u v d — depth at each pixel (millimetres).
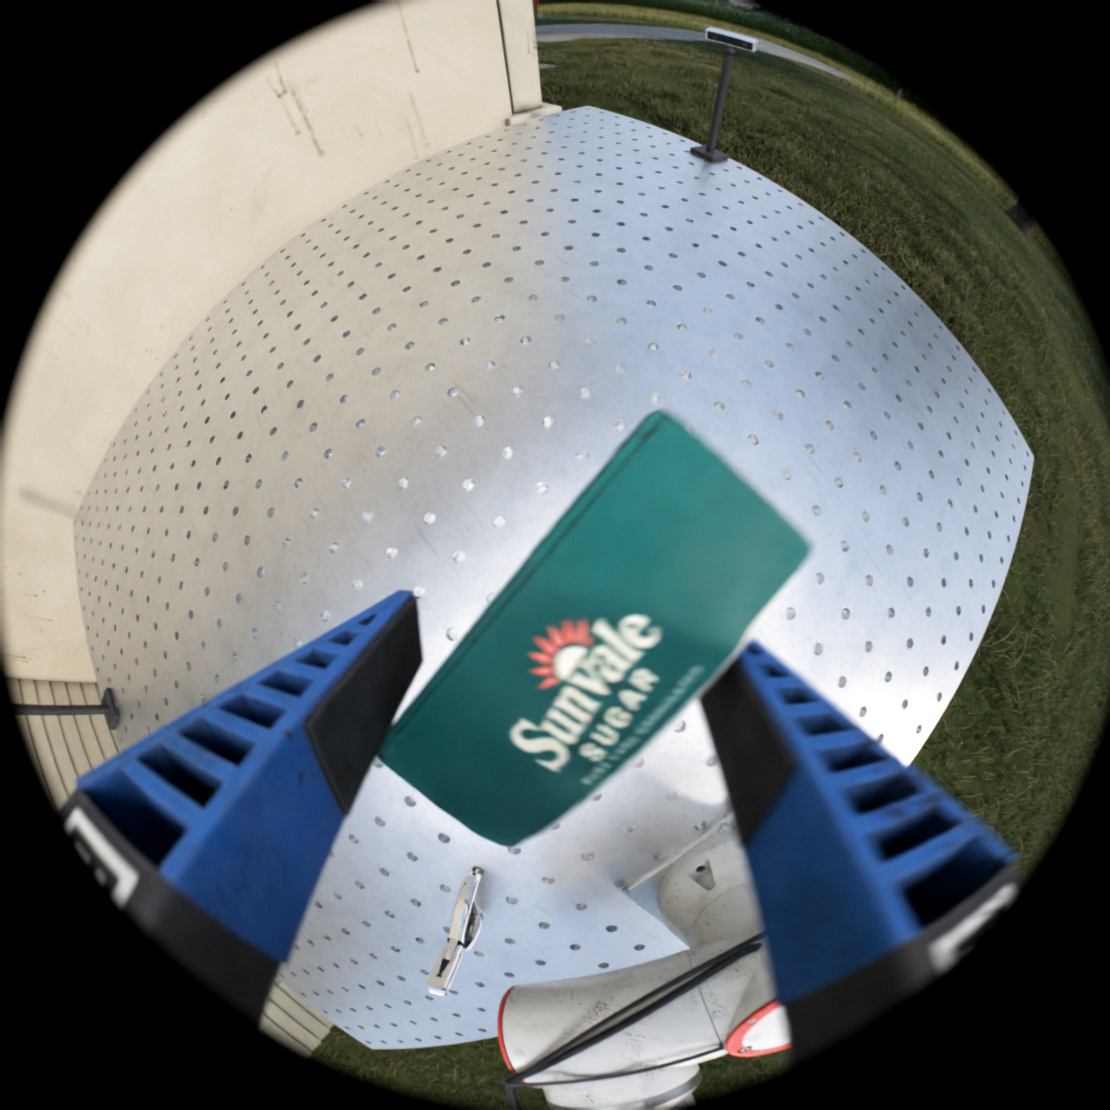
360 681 63
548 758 69
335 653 63
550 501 388
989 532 361
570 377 414
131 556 403
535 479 393
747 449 392
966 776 898
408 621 87
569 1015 134
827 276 447
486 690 70
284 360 446
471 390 416
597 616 68
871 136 2042
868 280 449
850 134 1969
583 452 403
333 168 492
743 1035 87
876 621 350
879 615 351
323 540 390
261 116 256
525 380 415
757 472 386
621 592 67
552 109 610
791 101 2209
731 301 433
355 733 60
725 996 121
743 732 63
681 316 428
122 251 250
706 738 339
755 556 65
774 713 55
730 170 514
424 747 72
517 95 547
